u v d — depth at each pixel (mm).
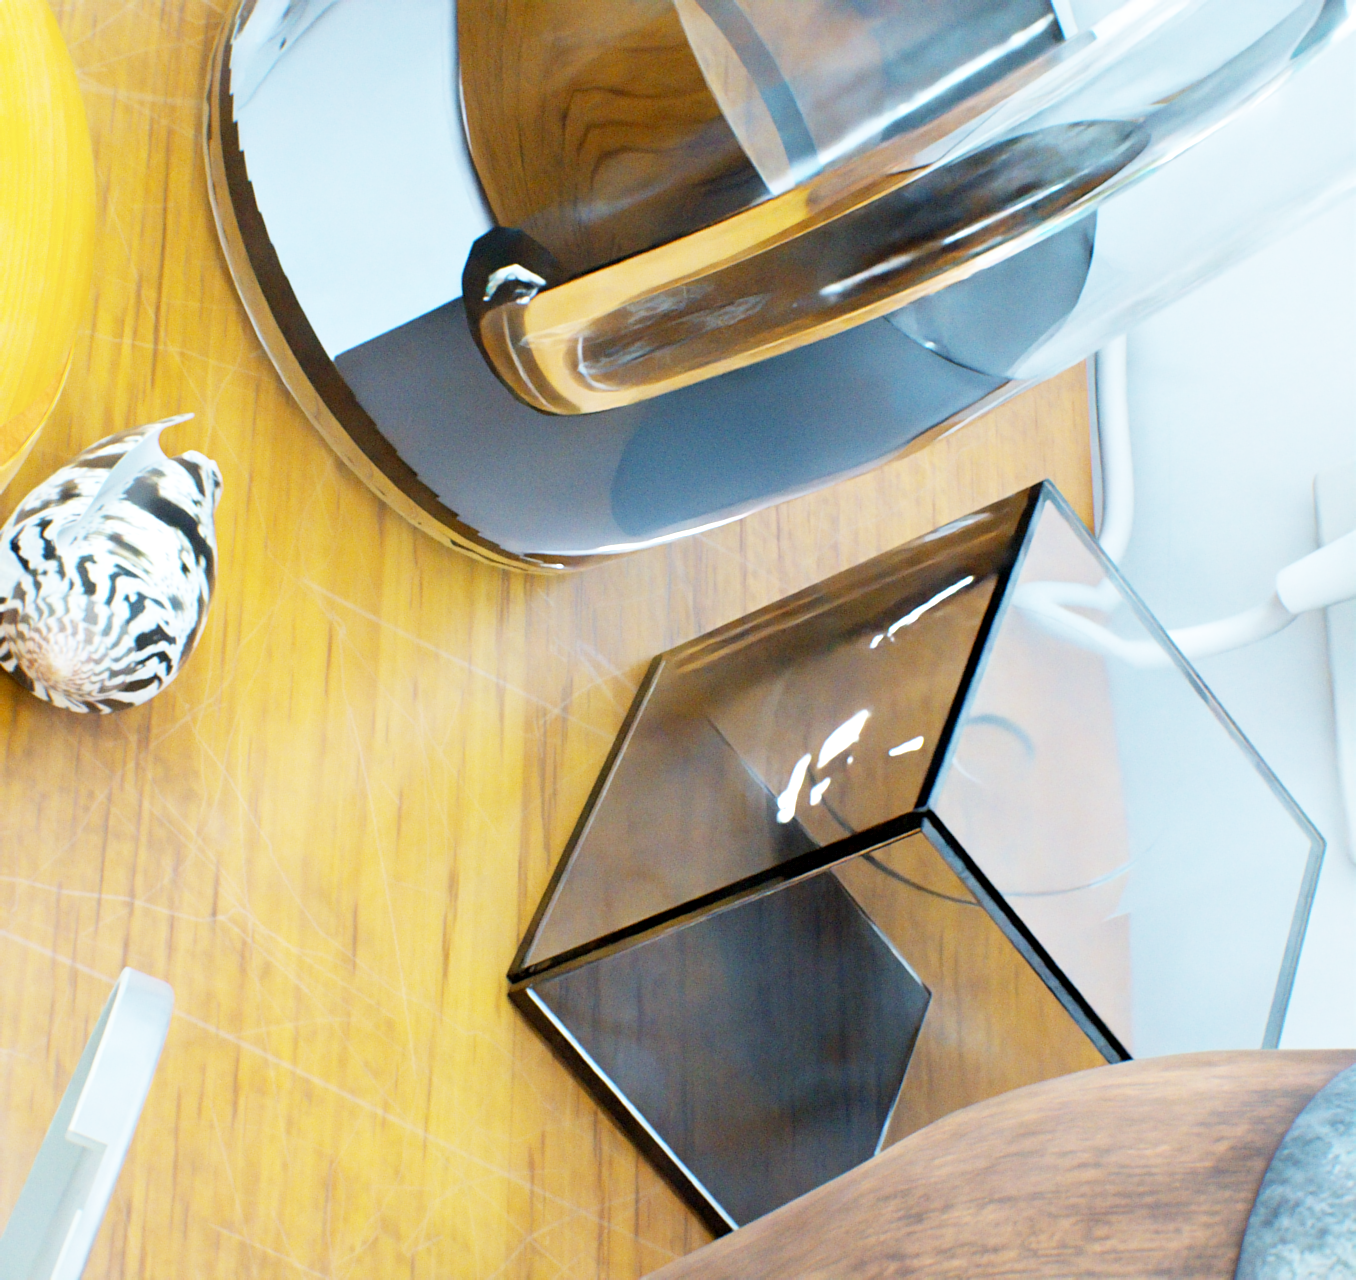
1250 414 773
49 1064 497
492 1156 556
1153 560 773
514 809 588
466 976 566
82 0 577
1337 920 707
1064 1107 438
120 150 571
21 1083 493
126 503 511
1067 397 766
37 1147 491
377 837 561
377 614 579
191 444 560
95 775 522
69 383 545
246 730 548
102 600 498
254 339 579
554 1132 569
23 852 507
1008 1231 419
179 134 583
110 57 577
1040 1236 416
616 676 619
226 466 564
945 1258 422
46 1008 500
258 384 576
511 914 578
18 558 501
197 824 534
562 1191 565
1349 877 709
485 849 579
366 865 557
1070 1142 429
